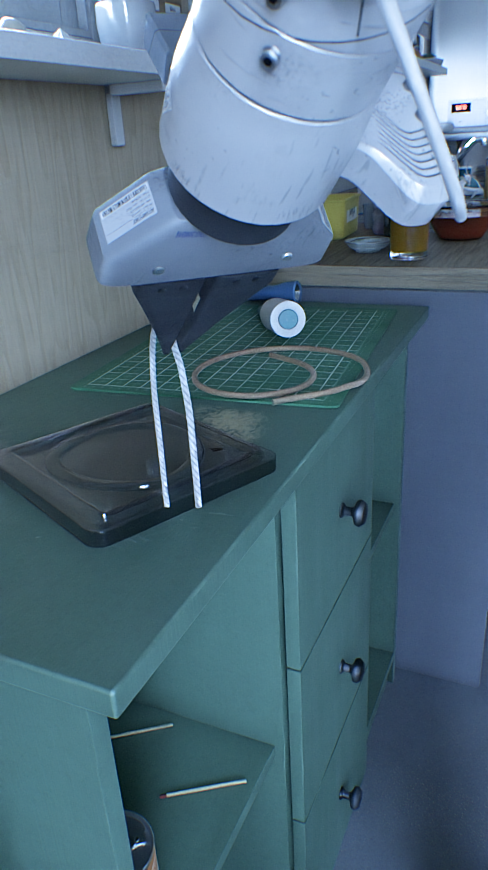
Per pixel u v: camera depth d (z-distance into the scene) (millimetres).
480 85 2957
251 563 740
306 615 781
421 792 1285
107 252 305
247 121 224
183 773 808
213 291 366
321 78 205
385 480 1352
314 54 197
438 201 273
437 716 1448
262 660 790
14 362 921
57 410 832
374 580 1455
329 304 1268
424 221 285
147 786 794
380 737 1406
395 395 1274
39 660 425
